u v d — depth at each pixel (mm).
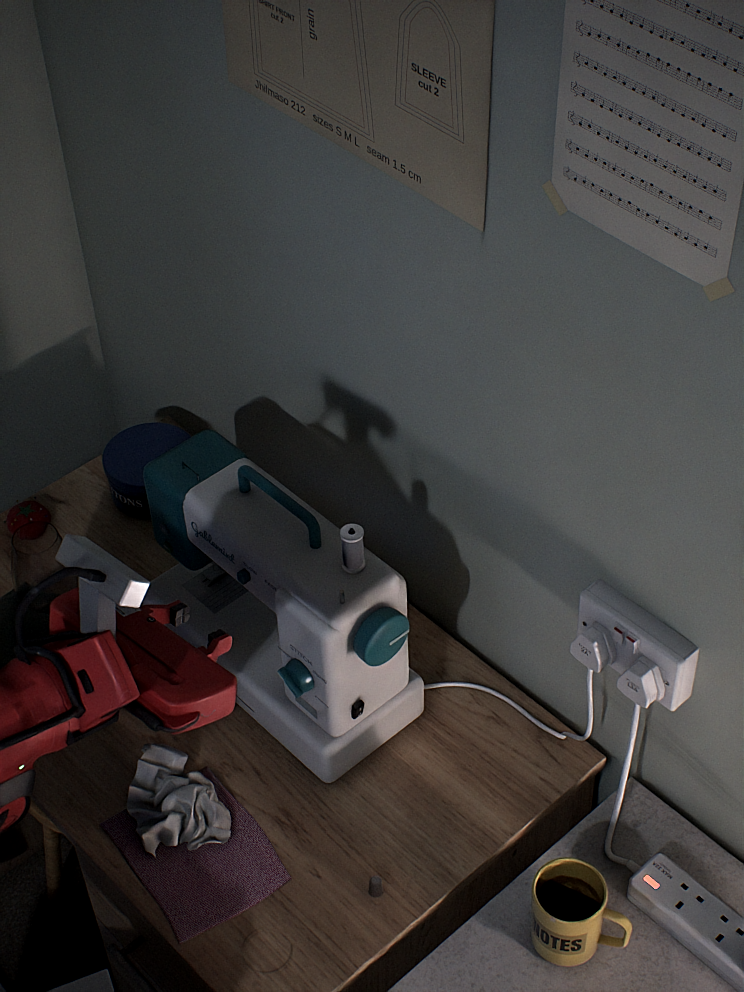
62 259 2347
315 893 1780
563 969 1702
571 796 1919
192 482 1863
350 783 1888
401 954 1799
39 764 1922
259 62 1738
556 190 1470
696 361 1445
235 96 1817
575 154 1424
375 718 1871
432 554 2014
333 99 1668
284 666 1835
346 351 1919
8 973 2527
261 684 1907
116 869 1810
